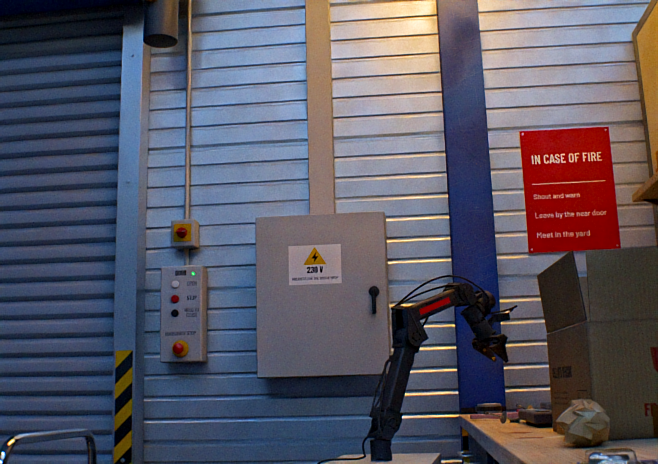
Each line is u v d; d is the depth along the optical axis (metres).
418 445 2.989
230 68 3.388
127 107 3.282
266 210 3.239
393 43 3.329
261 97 3.341
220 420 3.089
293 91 3.332
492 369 2.863
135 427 3.020
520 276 3.091
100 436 3.068
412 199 3.185
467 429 2.270
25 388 3.126
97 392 3.099
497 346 2.462
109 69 3.373
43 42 3.434
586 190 3.113
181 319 3.096
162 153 3.343
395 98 3.279
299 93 3.327
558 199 3.118
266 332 2.990
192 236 3.176
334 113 3.293
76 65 3.398
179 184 3.300
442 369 3.042
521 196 3.142
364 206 3.200
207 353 3.149
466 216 2.987
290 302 3.004
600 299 1.344
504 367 3.018
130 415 3.019
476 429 1.889
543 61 3.246
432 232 3.150
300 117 3.305
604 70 3.211
